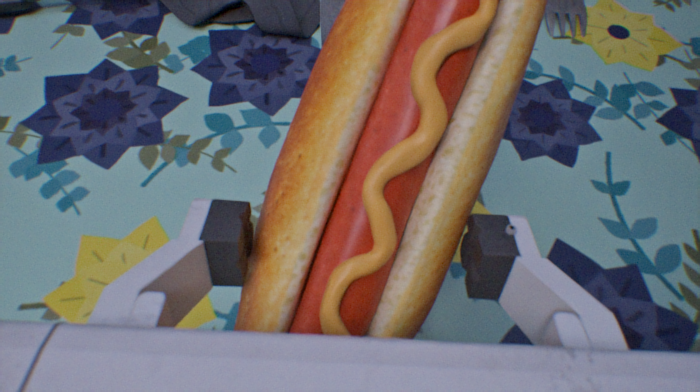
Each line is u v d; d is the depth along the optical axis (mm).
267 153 305
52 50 347
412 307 133
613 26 383
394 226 124
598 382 88
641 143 320
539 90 343
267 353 89
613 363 92
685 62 364
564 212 290
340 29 130
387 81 124
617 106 337
